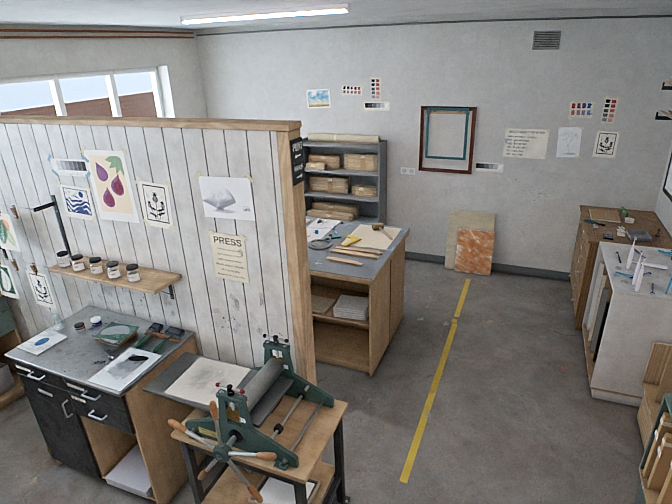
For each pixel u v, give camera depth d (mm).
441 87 4701
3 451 2959
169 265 2527
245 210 2176
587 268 3869
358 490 2657
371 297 3315
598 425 3047
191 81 5554
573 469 2733
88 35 4185
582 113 4303
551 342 3936
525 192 4783
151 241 2503
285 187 2037
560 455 2833
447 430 3062
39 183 2684
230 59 5477
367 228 4090
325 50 5006
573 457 2815
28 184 2728
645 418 2911
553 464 2773
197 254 2407
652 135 4153
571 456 2822
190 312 2603
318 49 5031
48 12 2913
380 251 3622
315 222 4264
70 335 2631
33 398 2576
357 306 3518
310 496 2310
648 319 2926
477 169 4877
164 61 5105
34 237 2909
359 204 5557
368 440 3004
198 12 3463
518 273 5132
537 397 3321
